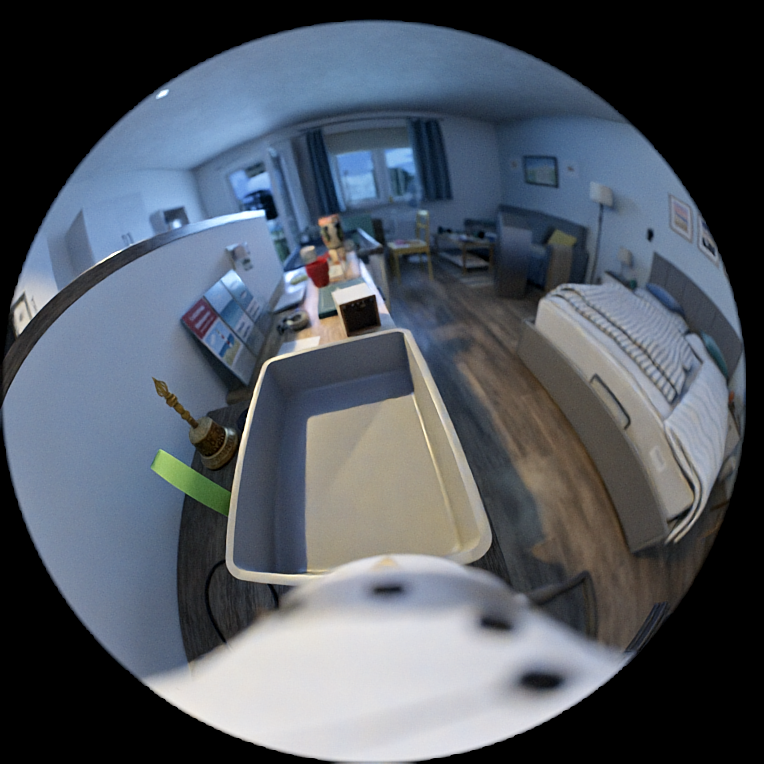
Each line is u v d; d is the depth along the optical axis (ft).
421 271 9.191
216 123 2.430
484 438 3.603
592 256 5.491
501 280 6.362
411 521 0.684
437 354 5.230
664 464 1.120
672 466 0.957
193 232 1.140
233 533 0.497
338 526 0.706
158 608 0.326
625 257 3.525
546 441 3.267
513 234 5.083
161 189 3.704
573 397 3.001
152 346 0.836
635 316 2.390
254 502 0.653
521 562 2.136
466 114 4.840
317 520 0.729
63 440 0.234
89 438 0.377
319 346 1.029
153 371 0.835
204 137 2.923
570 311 2.992
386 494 0.765
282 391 1.130
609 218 3.571
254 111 2.789
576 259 5.786
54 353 0.204
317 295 2.478
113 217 1.677
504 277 6.245
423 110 5.033
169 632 0.273
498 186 8.575
